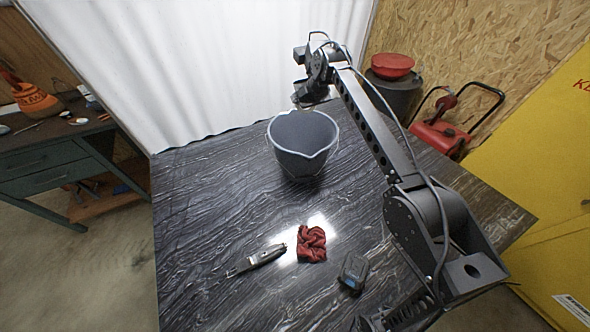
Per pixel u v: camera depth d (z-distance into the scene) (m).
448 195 0.254
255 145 1.127
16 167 1.058
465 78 1.407
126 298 1.312
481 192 0.896
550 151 0.884
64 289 1.350
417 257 0.246
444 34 1.419
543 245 1.032
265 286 0.659
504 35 1.162
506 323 1.201
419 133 1.443
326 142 0.903
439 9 1.389
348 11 1.045
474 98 1.405
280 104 1.254
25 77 1.249
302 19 0.961
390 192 0.287
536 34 1.056
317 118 0.887
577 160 0.825
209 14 0.789
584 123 0.774
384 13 1.748
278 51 1.012
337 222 0.808
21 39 1.139
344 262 0.662
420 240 0.235
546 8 0.997
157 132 1.029
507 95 1.247
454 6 1.312
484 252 0.236
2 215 1.736
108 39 0.702
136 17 0.690
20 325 1.221
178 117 1.018
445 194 0.256
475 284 0.211
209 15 0.791
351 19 1.102
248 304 0.626
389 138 0.321
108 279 1.389
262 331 0.581
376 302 0.625
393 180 0.295
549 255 1.025
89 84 0.732
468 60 1.354
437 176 0.961
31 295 1.328
